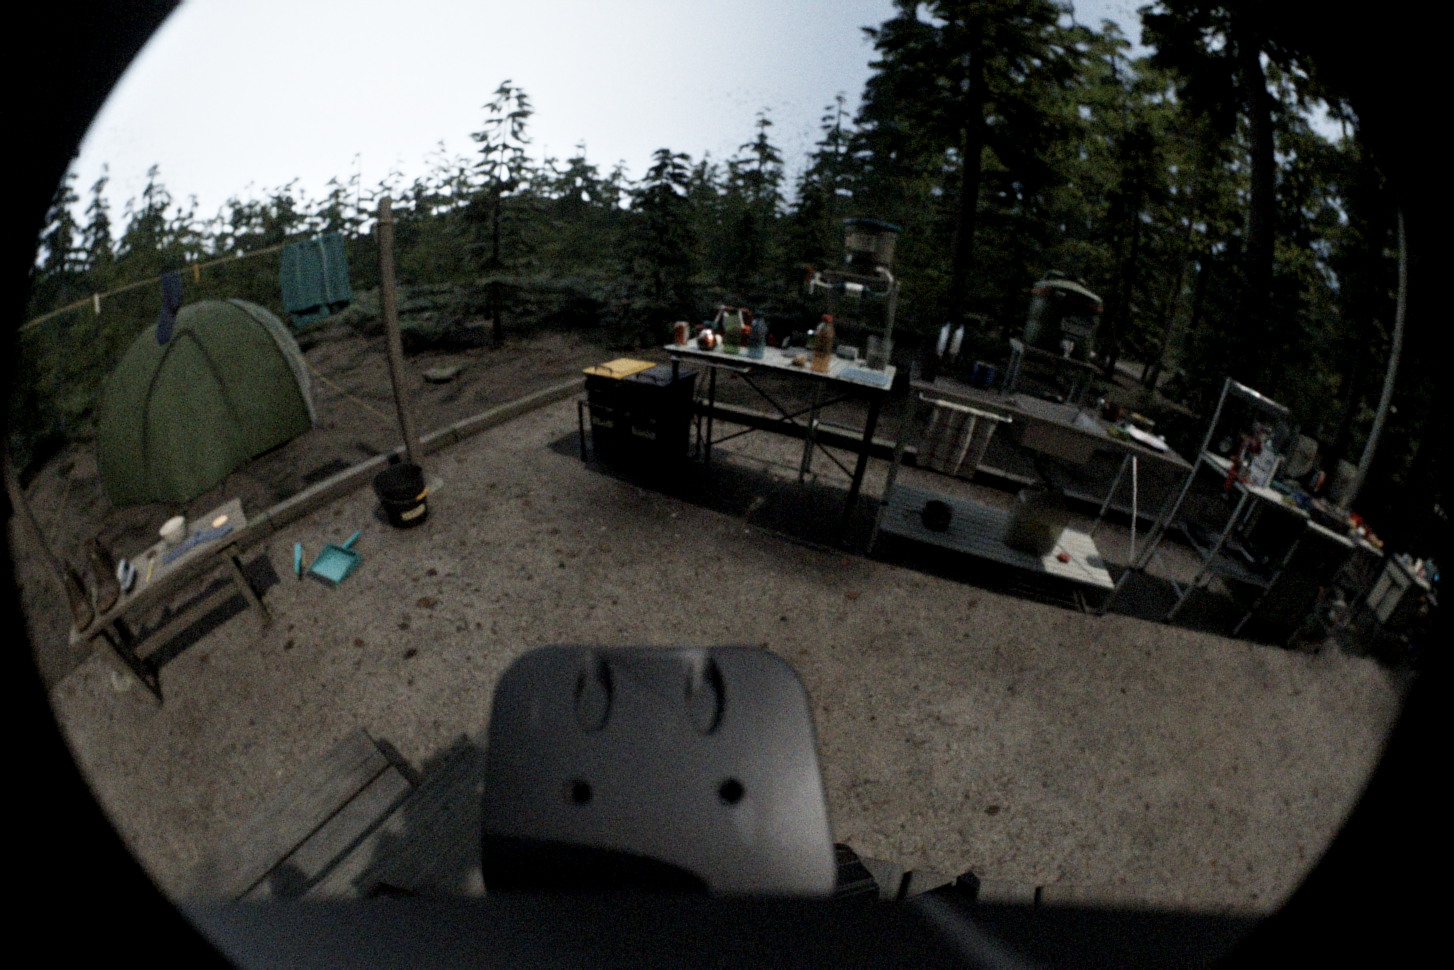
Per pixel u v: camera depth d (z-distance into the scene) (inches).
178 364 54.34
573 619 54.48
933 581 66.85
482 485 83.19
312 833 10.86
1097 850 20.81
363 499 72.04
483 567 61.04
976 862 24.49
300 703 30.07
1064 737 36.48
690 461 101.43
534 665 2.13
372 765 17.53
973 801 31.35
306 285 44.01
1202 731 28.87
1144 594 60.18
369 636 43.41
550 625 52.83
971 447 55.47
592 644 51.00
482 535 68.28
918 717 42.84
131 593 15.32
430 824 9.15
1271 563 37.96
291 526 58.89
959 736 39.64
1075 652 49.64
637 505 82.15
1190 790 21.61
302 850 9.24
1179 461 42.03
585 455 97.02
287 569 48.93
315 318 48.07
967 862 24.74
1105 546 76.65
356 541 60.12
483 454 95.97
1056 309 53.40
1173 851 15.34
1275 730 20.41
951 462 57.53
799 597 62.64
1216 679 36.24
